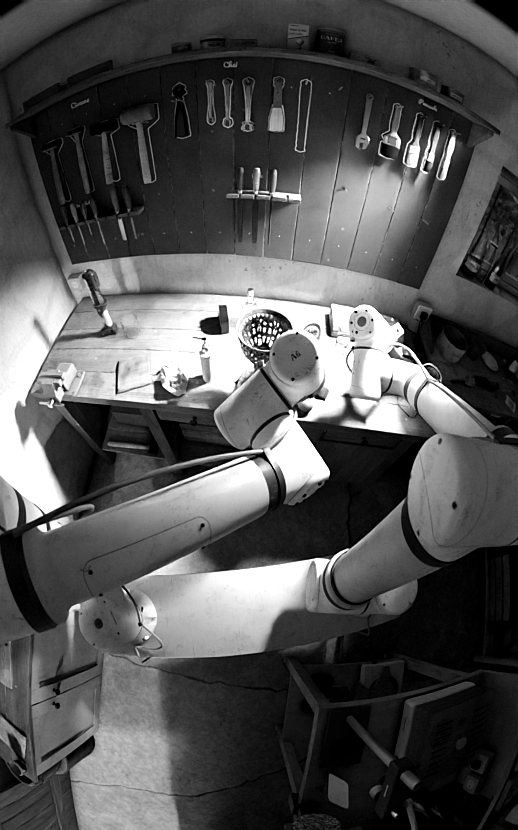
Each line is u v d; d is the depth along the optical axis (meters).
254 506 0.426
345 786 0.460
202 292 1.374
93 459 1.903
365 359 0.761
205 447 1.725
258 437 0.531
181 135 0.676
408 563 0.371
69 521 1.602
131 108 0.526
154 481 1.855
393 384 0.763
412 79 0.322
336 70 0.409
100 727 1.087
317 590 0.718
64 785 0.692
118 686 1.250
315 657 1.386
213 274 1.271
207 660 1.377
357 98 0.484
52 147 0.594
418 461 0.338
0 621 0.194
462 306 1.132
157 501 0.361
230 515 0.399
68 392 1.084
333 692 0.958
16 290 0.929
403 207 0.798
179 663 1.359
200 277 1.295
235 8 0.229
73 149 0.649
